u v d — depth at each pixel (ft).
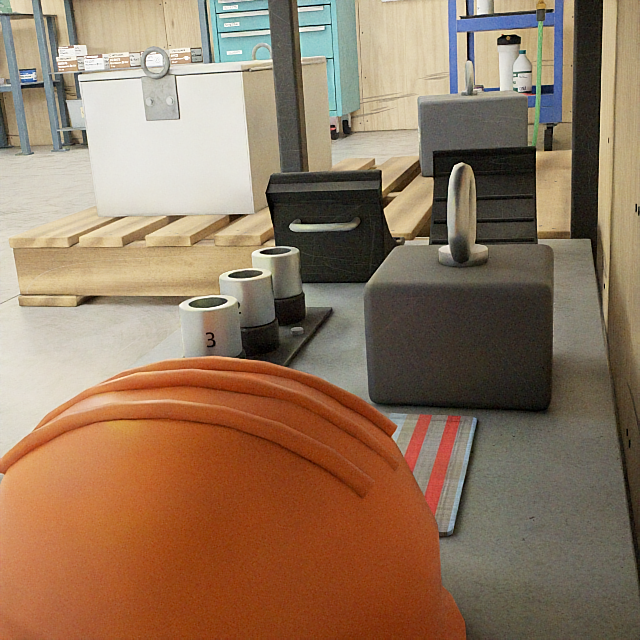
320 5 15.994
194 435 1.293
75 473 1.301
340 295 3.748
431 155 7.458
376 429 1.439
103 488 1.265
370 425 1.435
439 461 2.181
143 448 1.288
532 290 2.349
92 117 6.471
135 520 1.225
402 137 15.801
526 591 1.666
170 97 6.251
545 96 12.031
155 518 1.222
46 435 1.395
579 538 1.828
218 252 5.773
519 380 2.427
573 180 4.411
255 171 6.384
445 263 2.590
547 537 1.840
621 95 3.853
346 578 1.244
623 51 3.765
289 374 1.482
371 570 1.269
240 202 6.375
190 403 1.334
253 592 1.203
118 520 1.232
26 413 4.294
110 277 6.030
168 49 17.833
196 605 1.198
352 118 17.307
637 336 2.924
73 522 1.255
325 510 1.250
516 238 4.015
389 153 13.601
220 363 1.508
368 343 2.513
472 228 2.675
